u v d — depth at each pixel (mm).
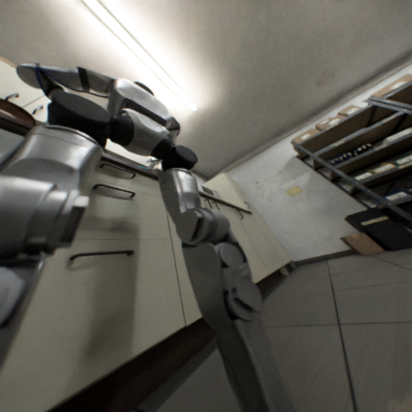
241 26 1347
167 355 365
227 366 167
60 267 290
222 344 173
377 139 1736
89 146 241
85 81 467
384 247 1252
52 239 116
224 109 2022
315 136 1806
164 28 1252
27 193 107
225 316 171
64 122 251
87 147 237
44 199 119
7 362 194
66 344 236
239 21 1316
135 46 1261
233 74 1673
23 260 103
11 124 405
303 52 1639
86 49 1256
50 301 253
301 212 1972
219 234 242
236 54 1519
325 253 1662
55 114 244
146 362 331
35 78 444
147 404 281
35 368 205
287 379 257
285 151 2480
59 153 199
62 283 278
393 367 229
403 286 499
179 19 1227
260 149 2821
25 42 1152
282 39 1497
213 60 1519
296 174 2214
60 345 231
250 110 2127
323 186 1937
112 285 330
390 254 1066
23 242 106
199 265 219
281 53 1600
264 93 1951
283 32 1450
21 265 109
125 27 1199
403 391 193
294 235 1915
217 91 1795
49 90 479
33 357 209
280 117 2360
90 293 296
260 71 1709
